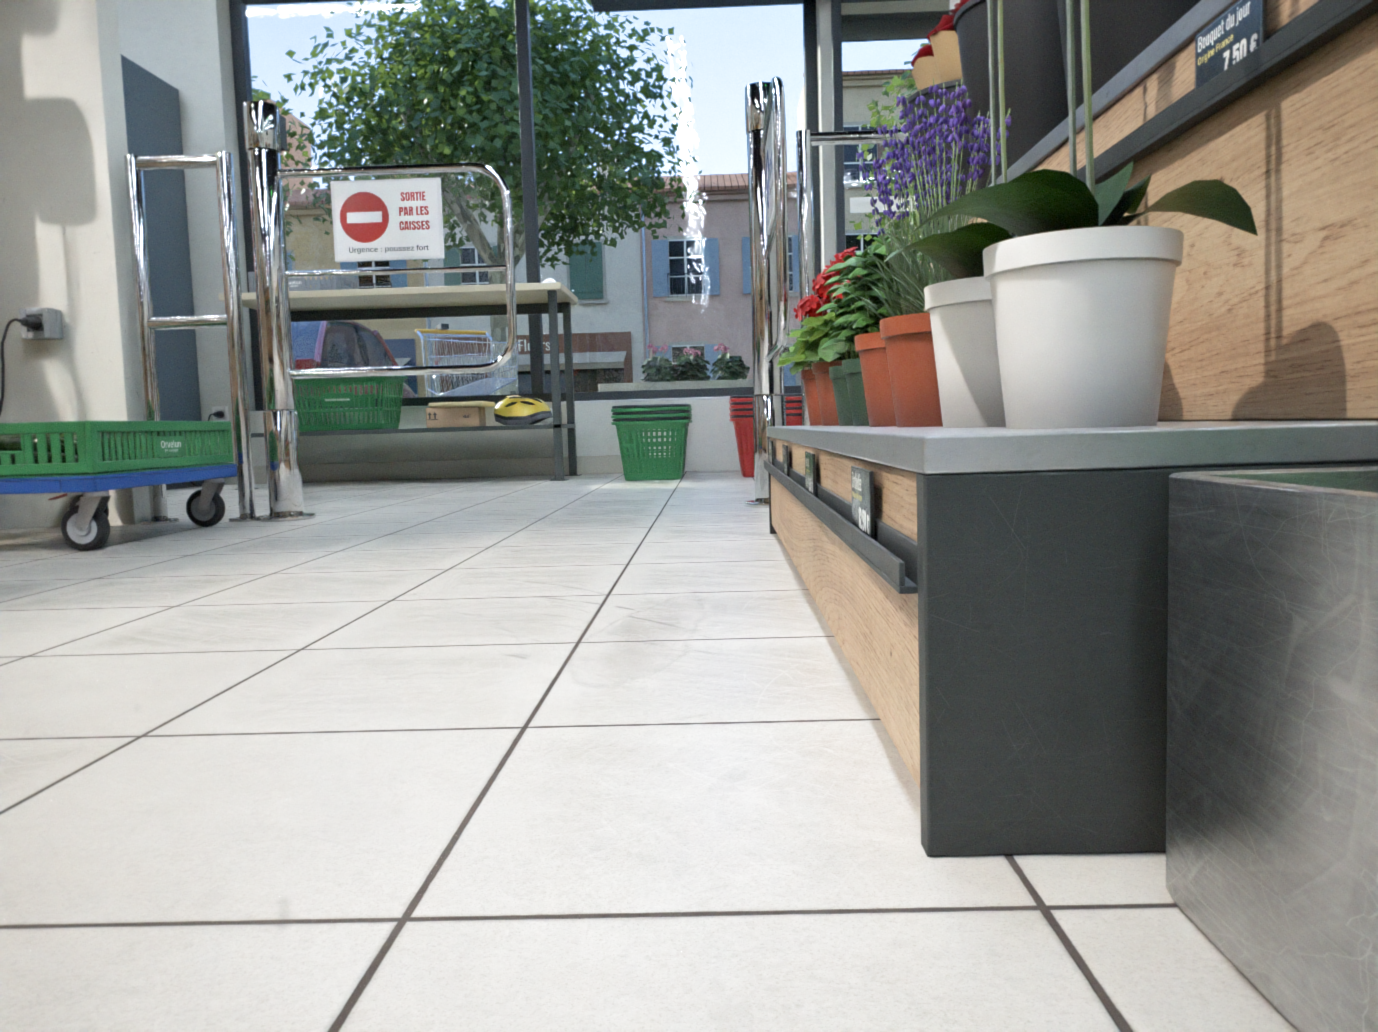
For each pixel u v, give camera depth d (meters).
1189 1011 0.382
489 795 0.630
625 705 0.824
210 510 2.611
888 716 0.658
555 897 0.490
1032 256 0.584
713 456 4.948
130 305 2.756
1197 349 0.741
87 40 2.645
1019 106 1.350
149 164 2.702
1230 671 0.402
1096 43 1.004
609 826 0.575
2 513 2.755
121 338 2.710
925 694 0.516
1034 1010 0.385
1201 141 0.726
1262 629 0.377
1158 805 0.516
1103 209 0.596
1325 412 0.587
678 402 4.930
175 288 4.759
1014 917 0.457
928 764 0.518
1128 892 0.478
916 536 0.547
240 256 5.000
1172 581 0.451
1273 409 0.642
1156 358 0.590
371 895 0.498
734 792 0.622
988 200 0.615
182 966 0.436
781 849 0.537
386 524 2.536
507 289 2.714
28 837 0.585
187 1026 0.392
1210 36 0.692
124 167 2.713
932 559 0.508
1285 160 0.621
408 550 1.959
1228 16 0.667
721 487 3.605
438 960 0.435
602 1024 0.385
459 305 4.781
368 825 0.588
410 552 1.926
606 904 0.481
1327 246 0.581
